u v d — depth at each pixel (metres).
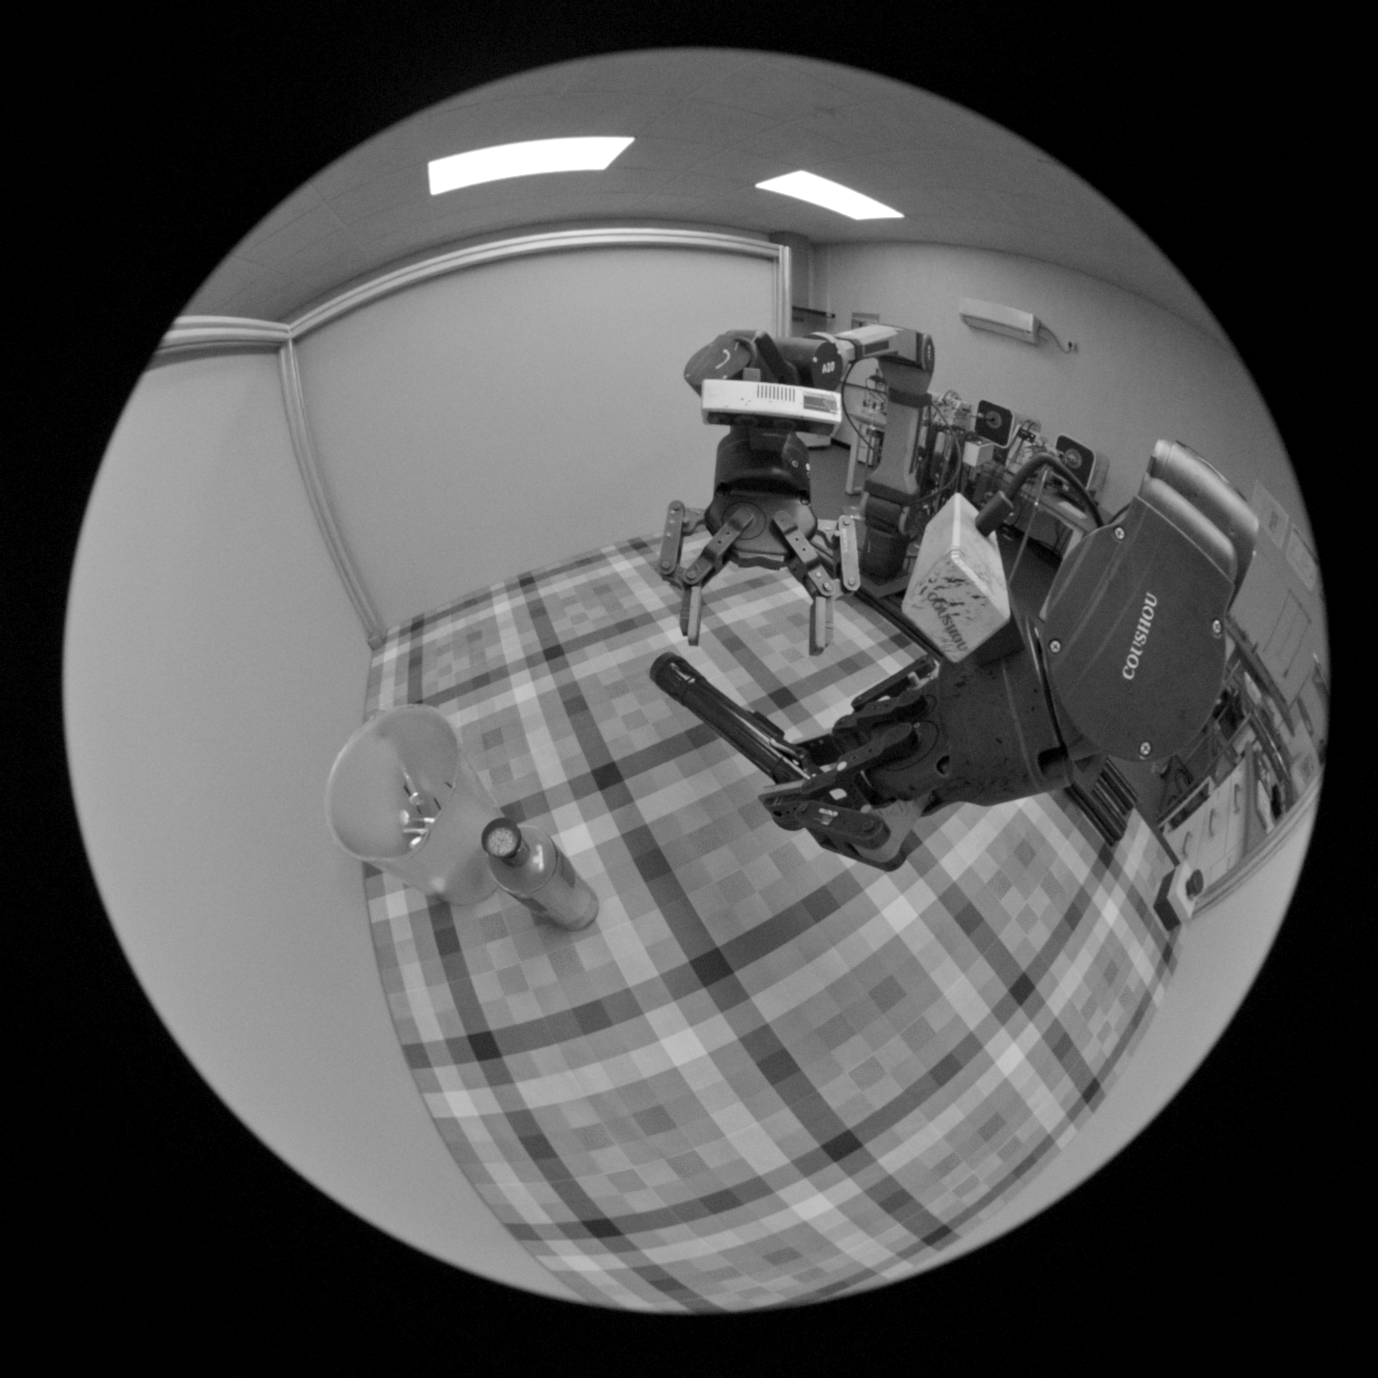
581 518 0.782
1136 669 0.056
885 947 0.316
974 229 1.153
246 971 0.096
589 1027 0.273
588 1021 0.277
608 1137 0.188
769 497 0.289
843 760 0.196
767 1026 0.274
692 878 0.383
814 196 1.484
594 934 0.341
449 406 0.507
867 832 0.148
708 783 0.460
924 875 0.363
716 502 0.291
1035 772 0.116
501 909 0.351
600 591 0.729
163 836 0.070
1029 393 2.175
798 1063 0.244
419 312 0.355
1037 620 2.127
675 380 0.669
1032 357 1.909
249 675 0.246
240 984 0.080
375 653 0.642
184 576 0.136
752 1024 0.277
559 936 0.337
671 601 0.699
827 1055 0.246
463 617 0.699
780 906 0.358
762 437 0.256
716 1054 0.257
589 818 0.431
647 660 0.600
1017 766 0.120
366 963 0.262
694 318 0.586
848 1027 0.264
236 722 0.209
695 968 0.318
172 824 0.085
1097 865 0.316
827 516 3.017
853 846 0.167
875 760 0.180
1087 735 0.067
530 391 0.564
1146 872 0.277
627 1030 0.273
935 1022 0.248
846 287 3.117
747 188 1.501
